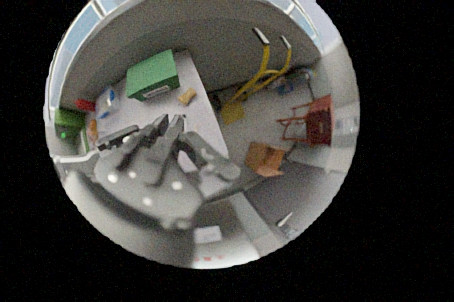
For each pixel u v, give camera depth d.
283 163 0.954
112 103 0.297
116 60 0.208
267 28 0.251
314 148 0.561
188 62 0.333
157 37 0.228
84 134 0.221
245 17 0.202
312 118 0.464
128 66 0.281
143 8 0.088
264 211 0.354
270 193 0.575
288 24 0.162
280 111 1.221
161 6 0.110
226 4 0.143
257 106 1.209
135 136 0.062
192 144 0.072
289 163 0.839
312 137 0.458
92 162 0.077
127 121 0.291
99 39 0.075
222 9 0.168
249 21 0.224
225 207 0.584
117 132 0.066
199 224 0.385
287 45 0.242
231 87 1.230
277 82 0.946
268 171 0.758
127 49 0.201
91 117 0.274
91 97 0.239
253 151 0.992
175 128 0.089
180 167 0.051
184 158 0.284
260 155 0.824
